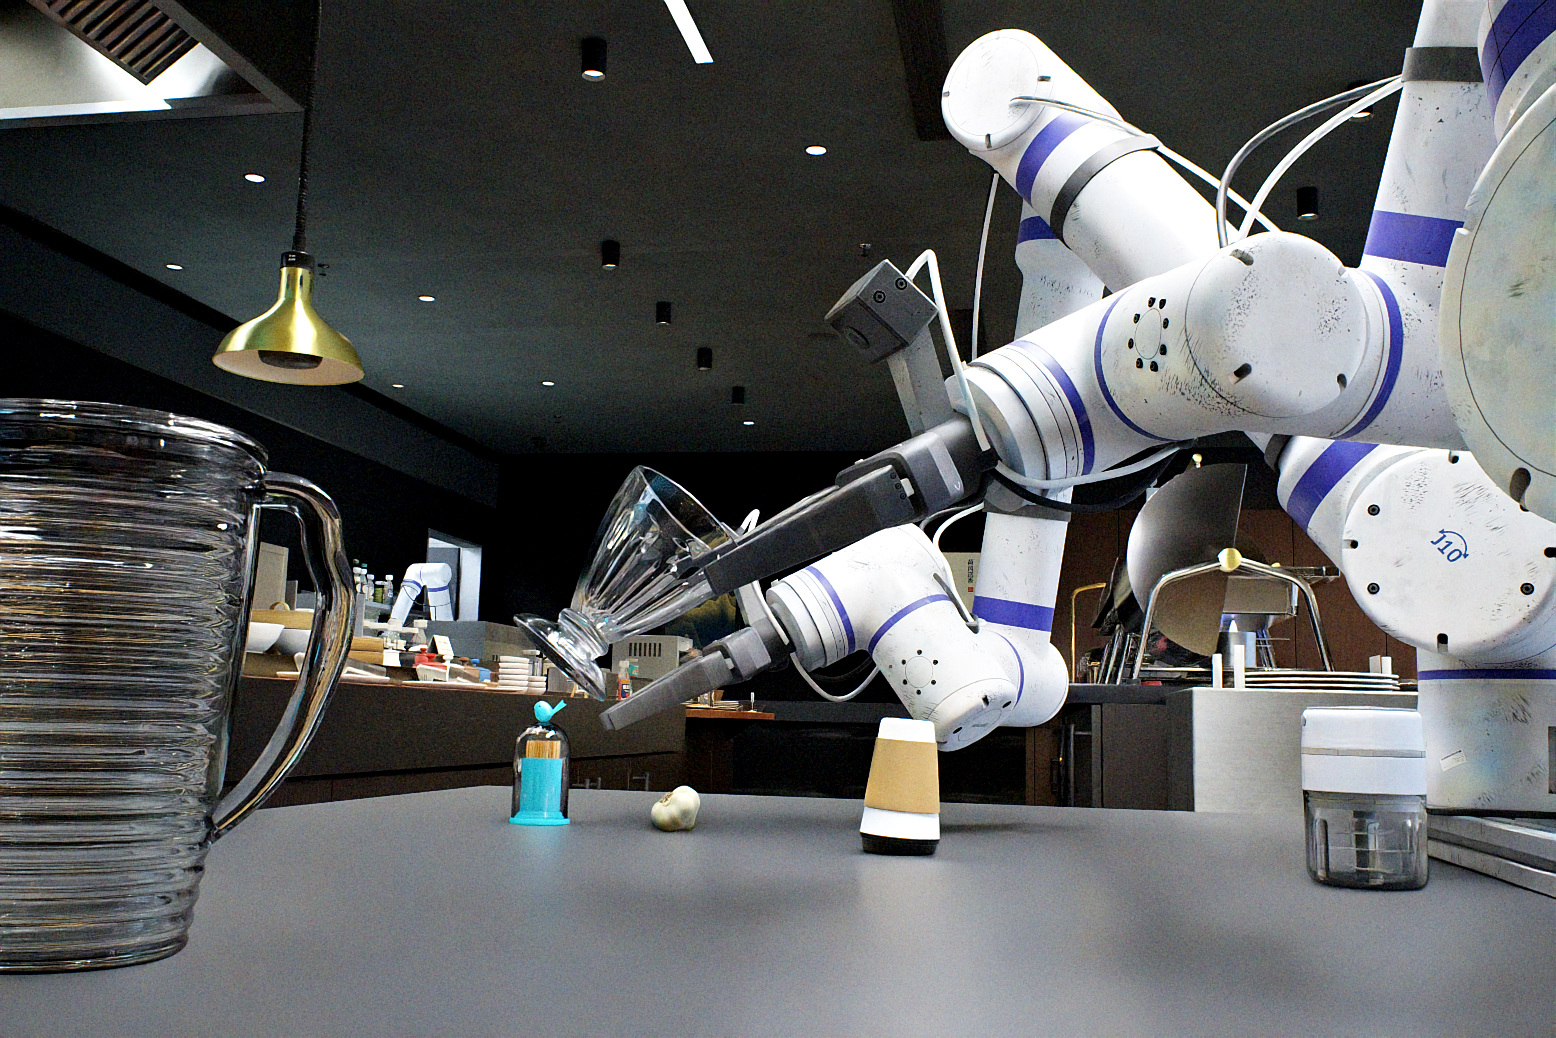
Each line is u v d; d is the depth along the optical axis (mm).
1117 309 841
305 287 2824
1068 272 1488
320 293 7051
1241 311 736
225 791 1953
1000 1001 540
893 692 10445
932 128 4865
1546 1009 553
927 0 4021
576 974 573
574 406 9484
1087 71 4447
